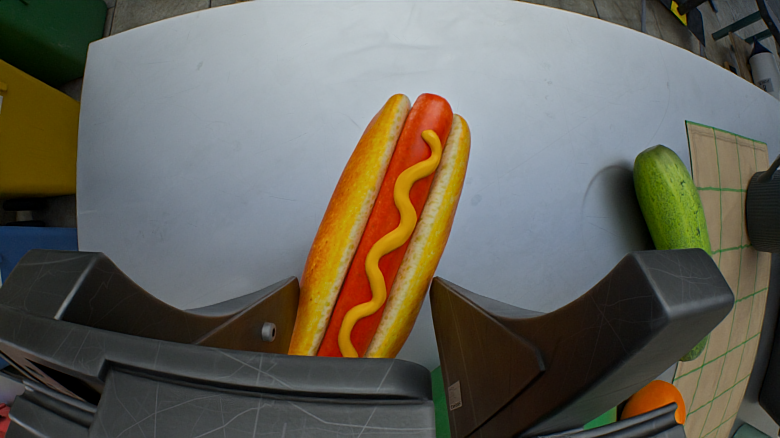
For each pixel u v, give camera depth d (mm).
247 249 184
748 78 697
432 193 134
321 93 178
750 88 135
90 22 1022
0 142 682
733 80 140
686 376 157
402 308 134
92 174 191
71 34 919
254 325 94
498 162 171
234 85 181
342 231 137
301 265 182
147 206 188
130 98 187
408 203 126
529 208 170
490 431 69
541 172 168
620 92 160
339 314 136
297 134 179
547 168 168
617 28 157
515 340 60
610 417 117
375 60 174
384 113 134
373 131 137
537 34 164
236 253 185
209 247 186
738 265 148
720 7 818
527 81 167
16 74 701
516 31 166
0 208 1117
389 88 174
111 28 1151
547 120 167
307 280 147
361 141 144
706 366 154
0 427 295
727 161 147
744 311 146
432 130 124
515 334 61
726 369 150
